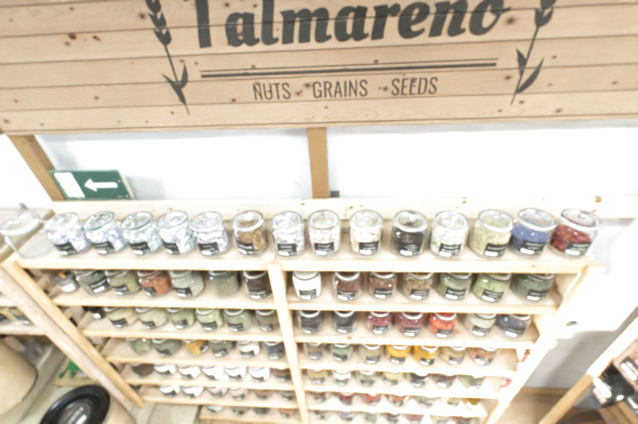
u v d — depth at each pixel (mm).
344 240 1284
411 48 926
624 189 1300
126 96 1063
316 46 937
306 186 1384
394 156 1271
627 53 901
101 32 950
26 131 1164
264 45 944
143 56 983
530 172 1279
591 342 1959
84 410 1732
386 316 1495
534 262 1140
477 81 969
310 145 1147
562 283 1313
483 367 1622
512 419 2254
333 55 949
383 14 879
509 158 1247
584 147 1202
